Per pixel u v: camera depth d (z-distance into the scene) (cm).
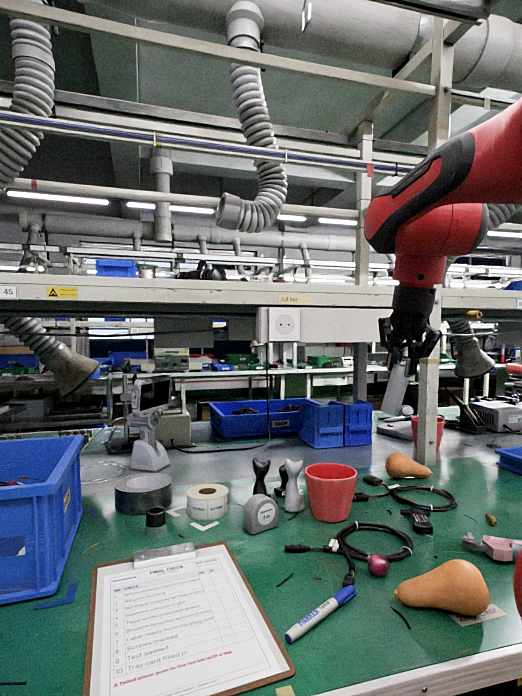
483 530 82.1
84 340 727.2
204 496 87.1
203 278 109.5
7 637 53.8
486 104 117.7
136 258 404.2
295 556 72.2
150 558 69.3
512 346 661.7
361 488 103.8
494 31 127.3
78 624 55.8
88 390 392.2
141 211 724.7
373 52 123.5
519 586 31.8
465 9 97.3
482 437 155.3
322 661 49.4
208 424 176.8
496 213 148.9
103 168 577.8
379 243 65.0
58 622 56.3
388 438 153.6
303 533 80.5
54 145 509.8
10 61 357.9
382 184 558.6
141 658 49.4
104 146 510.7
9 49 343.5
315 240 537.4
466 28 106.8
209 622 55.3
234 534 80.1
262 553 73.2
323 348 565.5
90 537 79.2
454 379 879.2
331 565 69.5
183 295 98.1
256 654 49.9
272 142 115.5
